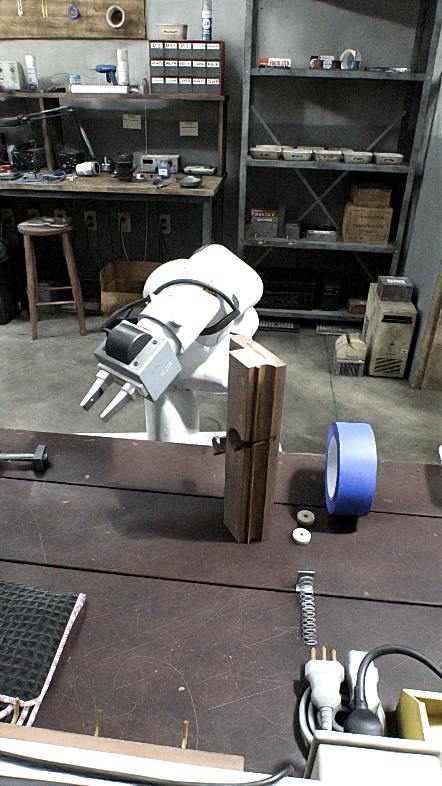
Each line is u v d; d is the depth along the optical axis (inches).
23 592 21.16
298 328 123.92
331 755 11.55
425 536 25.37
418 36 104.81
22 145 114.46
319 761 11.49
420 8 102.36
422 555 24.33
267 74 98.25
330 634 20.72
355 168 105.01
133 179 108.26
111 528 25.42
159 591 22.33
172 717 17.83
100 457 30.19
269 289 127.87
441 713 17.75
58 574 22.97
